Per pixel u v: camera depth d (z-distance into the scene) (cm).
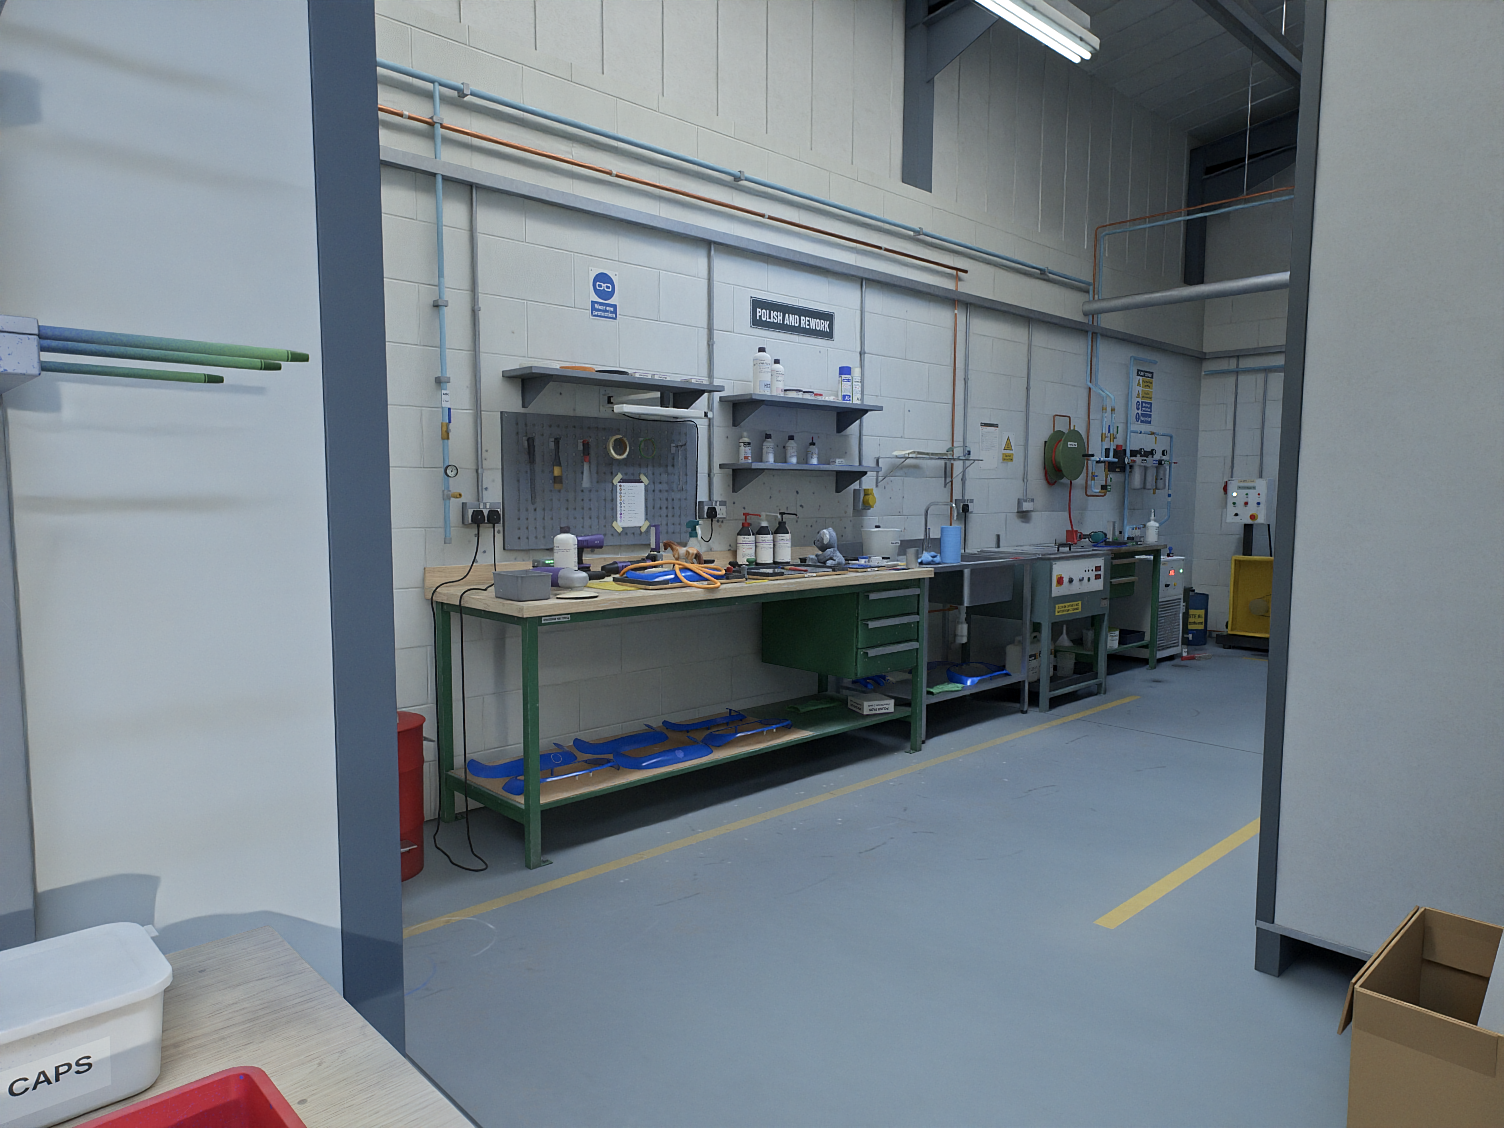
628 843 349.3
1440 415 224.3
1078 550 589.2
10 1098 56.0
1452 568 224.3
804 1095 205.2
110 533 79.0
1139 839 356.3
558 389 400.2
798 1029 230.0
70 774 78.3
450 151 361.5
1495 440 217.3
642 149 421.2
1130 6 621.9
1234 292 605.1
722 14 460.9
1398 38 226.1
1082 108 698.4
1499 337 215.8
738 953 267.3
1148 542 688.7
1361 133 232.3
